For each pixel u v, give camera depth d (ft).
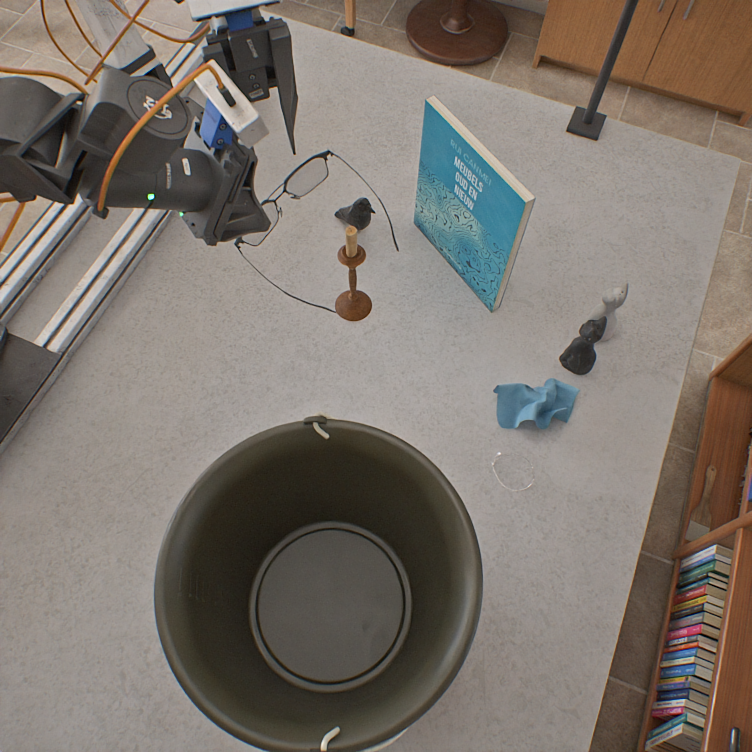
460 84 4.281
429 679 2.078
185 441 3.201
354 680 2.750
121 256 3.501
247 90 2.459
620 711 5.307
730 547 5.071
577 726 2.696
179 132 1.740
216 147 2.023
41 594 2.887
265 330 3.473
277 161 3.976
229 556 2.617
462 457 3.186
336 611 2.855
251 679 2.401
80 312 3.350
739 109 7.869
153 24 8.747
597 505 3.094
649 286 3.627
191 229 2.208
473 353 3.432
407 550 2.827
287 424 2.415
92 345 3.419
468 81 4.294
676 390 3.357
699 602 5.028
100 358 3.387
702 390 6.549
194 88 4.230
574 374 3.388
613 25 7.596
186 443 3.196
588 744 2.669
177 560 2.230
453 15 8.457
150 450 3.178
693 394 6.528
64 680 2.742
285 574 2.919
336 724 2.056
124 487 3.098
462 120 4.144
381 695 2.268
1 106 1.710
